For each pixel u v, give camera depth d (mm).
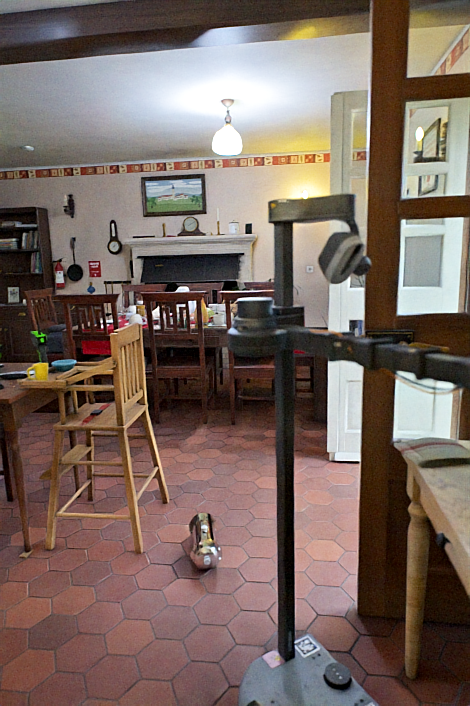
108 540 2254
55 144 4987
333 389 2948
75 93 3529
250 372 3691
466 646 1583
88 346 3918
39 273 6063
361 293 2827
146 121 4272
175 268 5760
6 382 2219
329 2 2201
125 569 2033
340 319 2871
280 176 5716
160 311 3639
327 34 2386
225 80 3359
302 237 5820
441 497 1051
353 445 3012
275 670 1320
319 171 5651
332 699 1228
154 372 3785
